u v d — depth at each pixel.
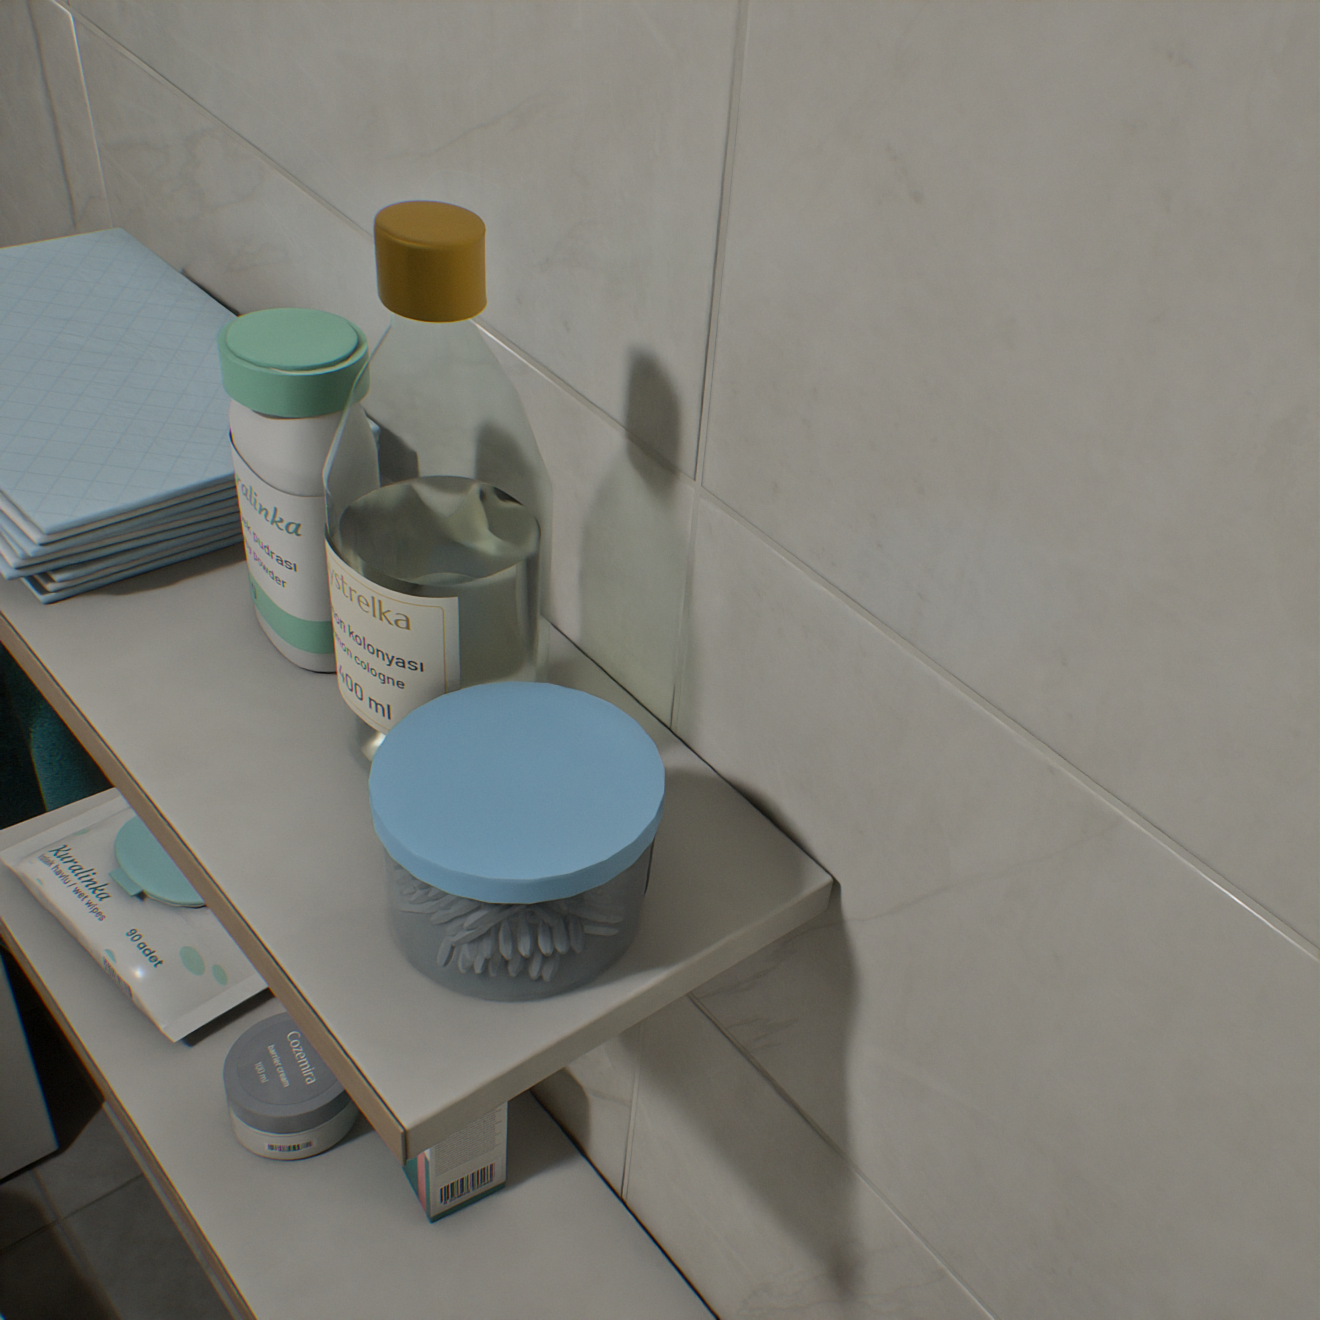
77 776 1.274
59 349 0.679
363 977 0.489
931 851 0.505
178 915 0.883
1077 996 0.475
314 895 0.513
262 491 0.551
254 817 0.536
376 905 0.513
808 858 0.554
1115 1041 0.469
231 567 0.642
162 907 0.886
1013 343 0.398
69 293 0.717
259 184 0.703
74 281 0.725
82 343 0.686
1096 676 0.419
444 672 0.509
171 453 0.628
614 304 0.528
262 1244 0.777
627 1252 0.796
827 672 0.512
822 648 0.509
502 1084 0.472
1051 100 0.363
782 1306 0.719
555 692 0.512
